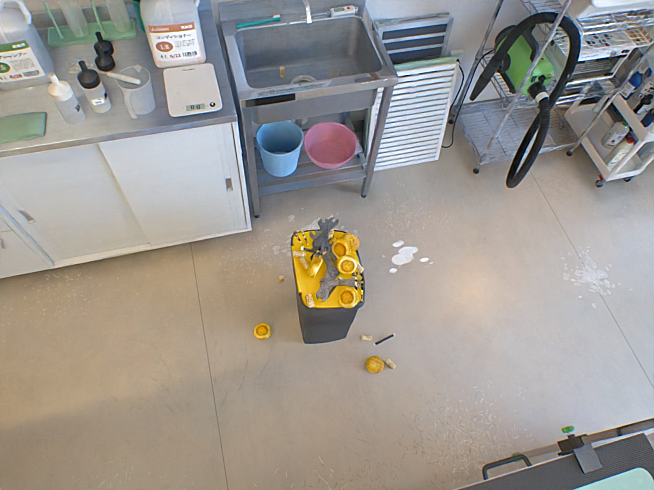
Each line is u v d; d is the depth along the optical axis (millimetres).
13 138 1493
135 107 1596
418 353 2123
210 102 1601
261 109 1830
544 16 1851
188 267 2258
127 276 2219
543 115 2099
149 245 2192
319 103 1882
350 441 1933
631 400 2077
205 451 1885
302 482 1852
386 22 2102
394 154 2598
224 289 2215
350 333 2149
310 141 2386
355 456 1907
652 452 1233
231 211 2116
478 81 2193
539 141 2139
